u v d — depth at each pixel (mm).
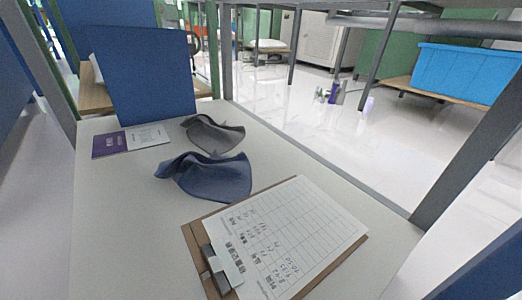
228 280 313
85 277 312
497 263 241
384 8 1278
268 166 587
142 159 572
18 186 709
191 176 487
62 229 586
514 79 280
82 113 822
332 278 338
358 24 1803
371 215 460
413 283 530
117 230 383
